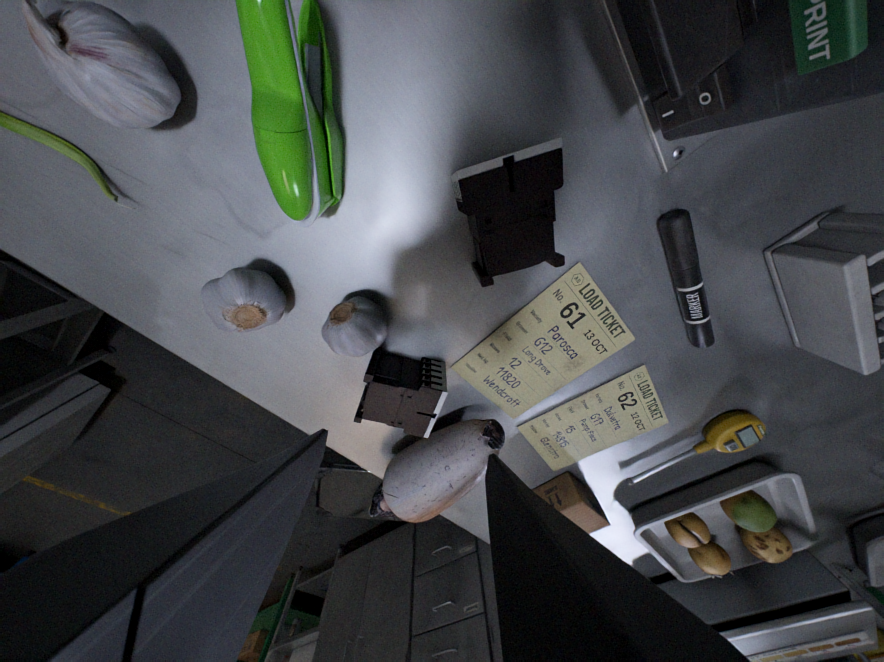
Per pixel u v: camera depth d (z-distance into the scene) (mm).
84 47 120
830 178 191
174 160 174
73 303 839
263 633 2478
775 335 254
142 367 1308
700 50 111
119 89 131
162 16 143
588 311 235
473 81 160
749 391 289
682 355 263
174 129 166
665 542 445
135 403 1416
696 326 231
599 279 222
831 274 182
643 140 176
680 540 369
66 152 166
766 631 400
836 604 407
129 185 180
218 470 1701
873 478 377
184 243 199
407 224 197
